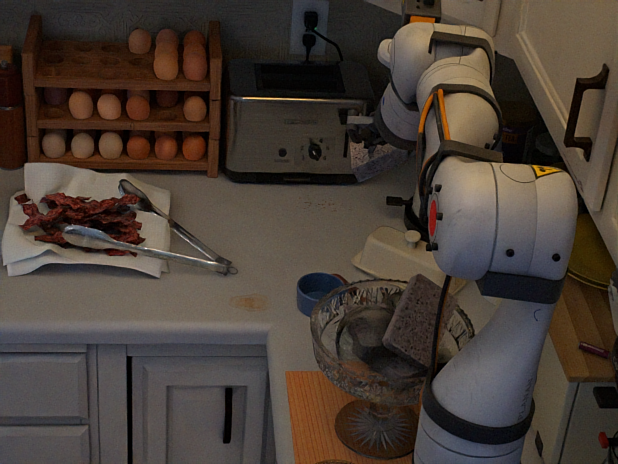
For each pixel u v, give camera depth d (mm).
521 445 1057
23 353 2013
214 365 2082
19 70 2254
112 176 2282
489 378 1014
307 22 2364
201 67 2245
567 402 1678
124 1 2351
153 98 2364
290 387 1872
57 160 2314
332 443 1778
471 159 1062
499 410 1016
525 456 1789
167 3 2360
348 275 2130
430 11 1409
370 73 2478
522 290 960
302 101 2259
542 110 1586
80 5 2348
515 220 935
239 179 2340
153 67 2288
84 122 2275
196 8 2371
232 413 2140
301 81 2313
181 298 2042
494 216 933
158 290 2056
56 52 2311
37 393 2053
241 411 2144
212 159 2338
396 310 1672
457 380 1035
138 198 2192
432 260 2071
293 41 2419
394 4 1907
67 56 2300
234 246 2178
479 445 1030
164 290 2057
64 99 2322
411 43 1213
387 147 1568
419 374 1666
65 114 2288
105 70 2270
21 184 2296
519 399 1017
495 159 988
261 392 2115
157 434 2147
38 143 2297
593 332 1725
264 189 2342
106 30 2380
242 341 2007
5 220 2195
